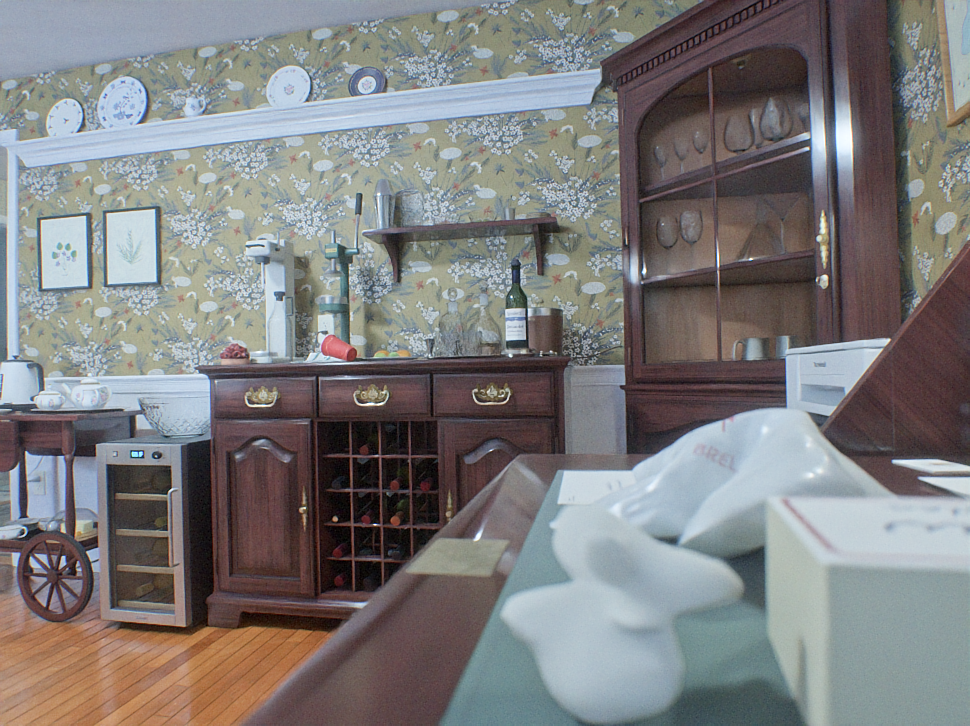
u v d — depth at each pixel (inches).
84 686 67.07
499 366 75.34
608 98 91.67
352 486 81.75
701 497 14.58
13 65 108.62
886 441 28.86
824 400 49.27
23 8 91.84
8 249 112.62
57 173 110.94
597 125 91.97
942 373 28.40
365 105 96.66
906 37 58.66
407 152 97.76
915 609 6.08
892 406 28.82
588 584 8.40
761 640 9.58
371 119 97.93
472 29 95.81
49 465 110.88
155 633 81.54
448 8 96.37
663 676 7.19
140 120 107.50
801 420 13.70
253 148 103.08
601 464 28.66
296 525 81.43
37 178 111.82
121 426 98.73
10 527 95.48
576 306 92.45
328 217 100.33
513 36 94.53
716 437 15.30
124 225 107.02
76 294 109.89
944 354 28.39
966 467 24.61
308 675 8.86
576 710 7.36
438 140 96.77
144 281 106.46
